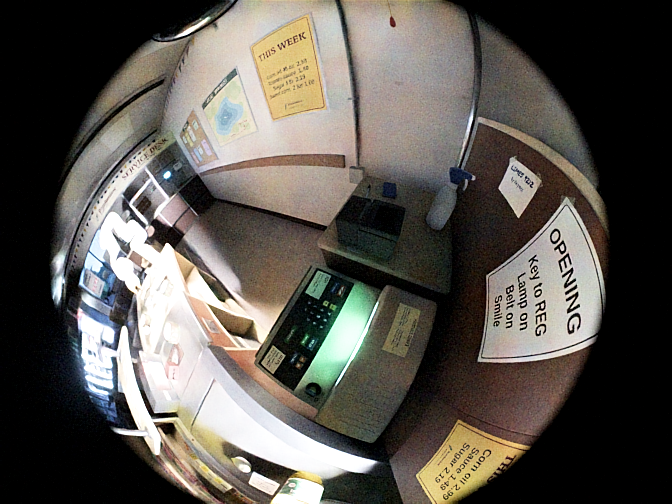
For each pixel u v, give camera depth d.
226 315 0.798
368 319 0.358
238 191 1.953
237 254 1.716
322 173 1.033
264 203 1.871
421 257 0.429
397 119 0.482
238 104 0.647
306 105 0.588
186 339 0.341
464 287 0.292
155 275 0.579
